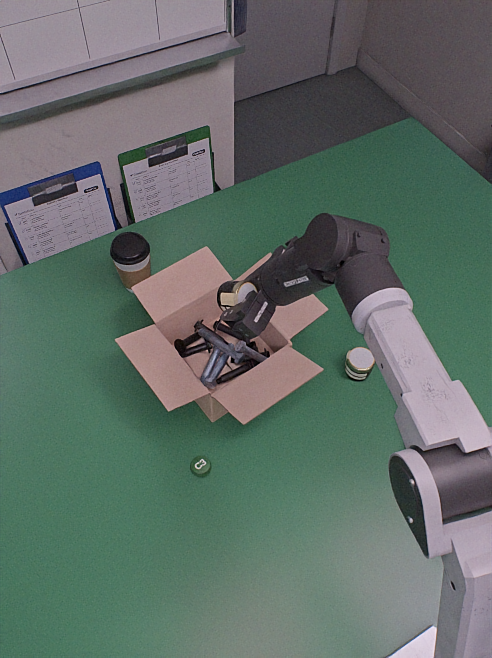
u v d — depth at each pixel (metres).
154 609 0.769
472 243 1.141
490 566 0.451
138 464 0.880
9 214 1.285
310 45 2.832
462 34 2.388
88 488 0.858
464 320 1.038
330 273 0.606
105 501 0.848
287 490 0.861
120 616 0.764
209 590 0.783
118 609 0.768
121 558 0.804
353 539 0.823
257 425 0.918
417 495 0.457
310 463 0.885
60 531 0.823
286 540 0.821
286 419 0.925
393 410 0.937
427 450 0.479
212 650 0.743
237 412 0.820
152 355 0.870
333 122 2.798
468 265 1.110
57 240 1.392
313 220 0.610
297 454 0.893
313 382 0.963
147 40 1.140
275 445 0.900
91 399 0.939
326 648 0.747
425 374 0.504
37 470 0.872
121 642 0.747
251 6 2.523
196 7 1.139
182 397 0.831
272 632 0.756
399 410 0.502
